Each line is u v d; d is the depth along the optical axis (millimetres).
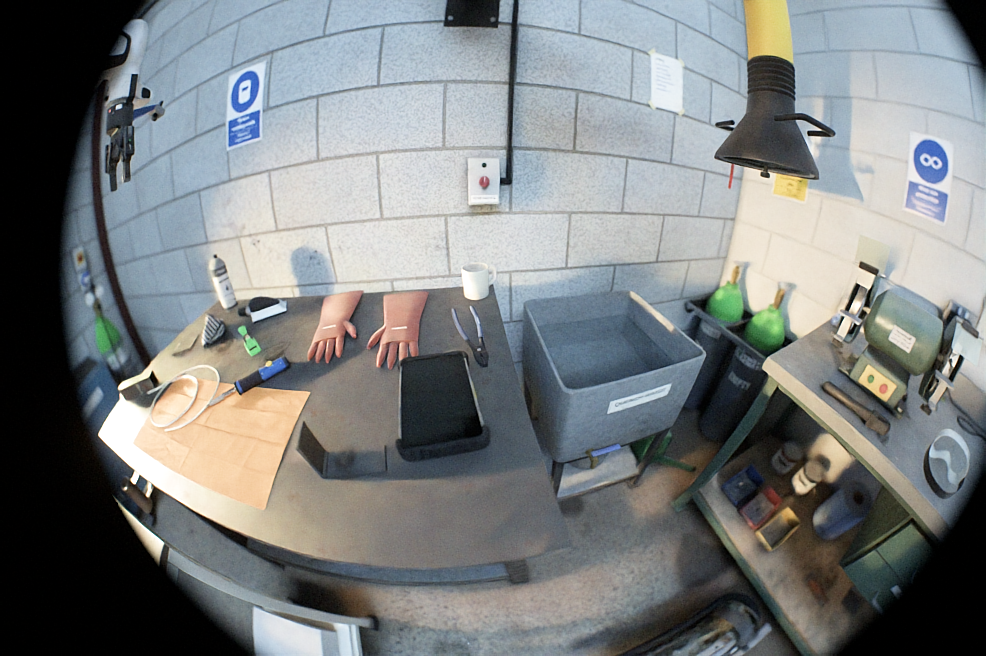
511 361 561
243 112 490
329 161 691
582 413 608
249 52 402
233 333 472
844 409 330
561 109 844
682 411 1403
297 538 146
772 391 545
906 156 340
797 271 920
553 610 475
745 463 822
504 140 838
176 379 238
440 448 321
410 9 569
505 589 551
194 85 318
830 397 375
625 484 1003
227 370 352
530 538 234
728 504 667
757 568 379
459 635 341
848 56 423
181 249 520
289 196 680
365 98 654
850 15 304
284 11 392
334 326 576
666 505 872
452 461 331
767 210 1055
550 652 306
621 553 689
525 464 339
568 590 554
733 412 1070
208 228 568
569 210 994
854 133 539
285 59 486
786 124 376
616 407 638
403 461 315
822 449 662
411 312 688
